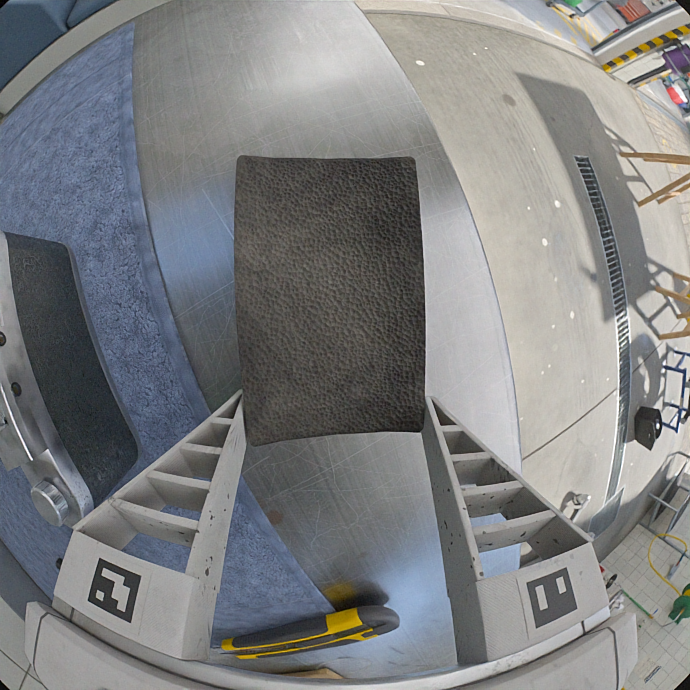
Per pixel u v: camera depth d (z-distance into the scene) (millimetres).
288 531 165
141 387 137
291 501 162
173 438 143
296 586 167
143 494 69
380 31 893
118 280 129
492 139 1041
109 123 111
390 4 858
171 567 153
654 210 1271
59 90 91
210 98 124
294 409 104
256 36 119
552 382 1235
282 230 95
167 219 132
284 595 168
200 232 136
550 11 922
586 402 1302
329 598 178
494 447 176
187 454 82
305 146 137
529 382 1211
